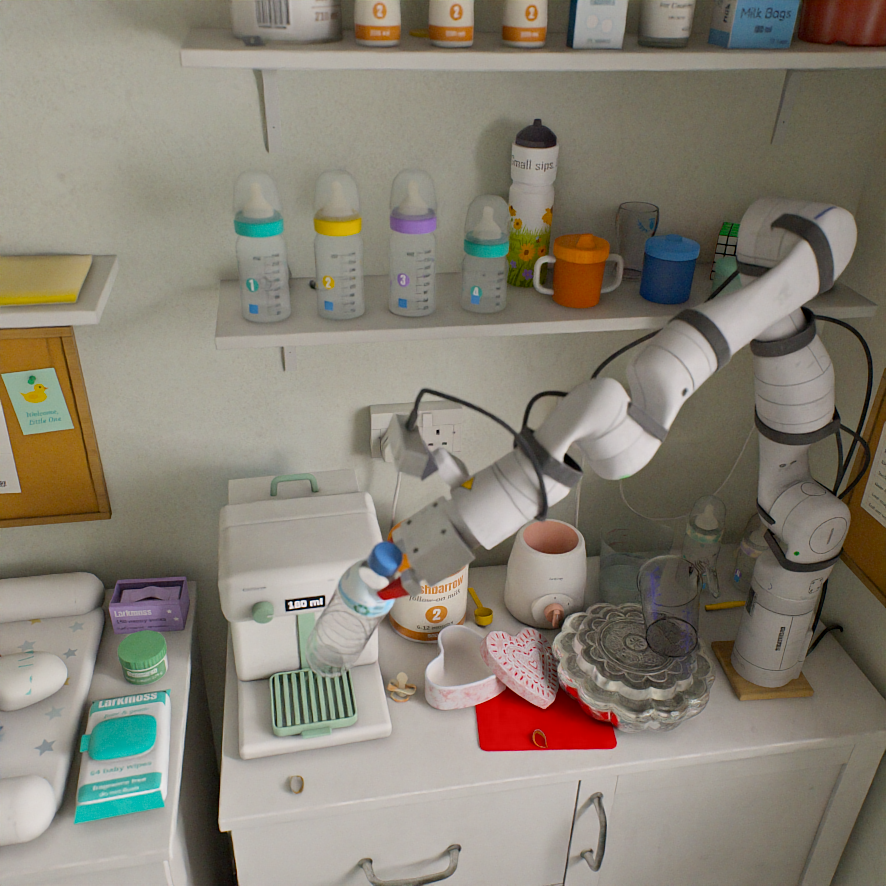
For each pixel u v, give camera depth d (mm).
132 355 1269
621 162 1254
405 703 1292
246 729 1206
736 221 1335
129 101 1100
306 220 1214
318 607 1093
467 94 1168
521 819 1252
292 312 1141
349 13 1093
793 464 1184
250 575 1058
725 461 1574
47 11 1037
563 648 1303
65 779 1107
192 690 1417
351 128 1163
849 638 1454
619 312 1174
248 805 1139
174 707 1236
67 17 1043
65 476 1335
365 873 1220
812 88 1251
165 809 1098
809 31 1095
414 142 1187
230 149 1149
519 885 1334
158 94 1101
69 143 1112
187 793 1295
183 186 1162
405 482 1471
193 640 1376
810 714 1300
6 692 1155
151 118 1114
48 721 1173
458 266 1290
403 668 1352
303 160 1173
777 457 1157
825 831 1408
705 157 1273
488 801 1217
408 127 1175
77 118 1099
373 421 1360
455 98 1168
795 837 1417
